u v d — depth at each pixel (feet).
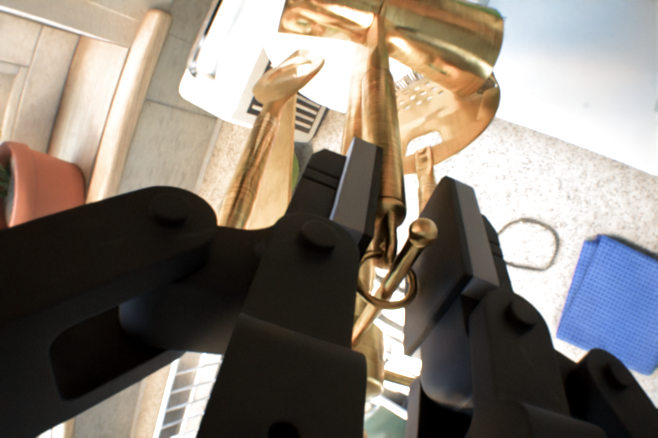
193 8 1.507
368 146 0.293
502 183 1.318
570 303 1.184
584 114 1.140
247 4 1.223
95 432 1.976
